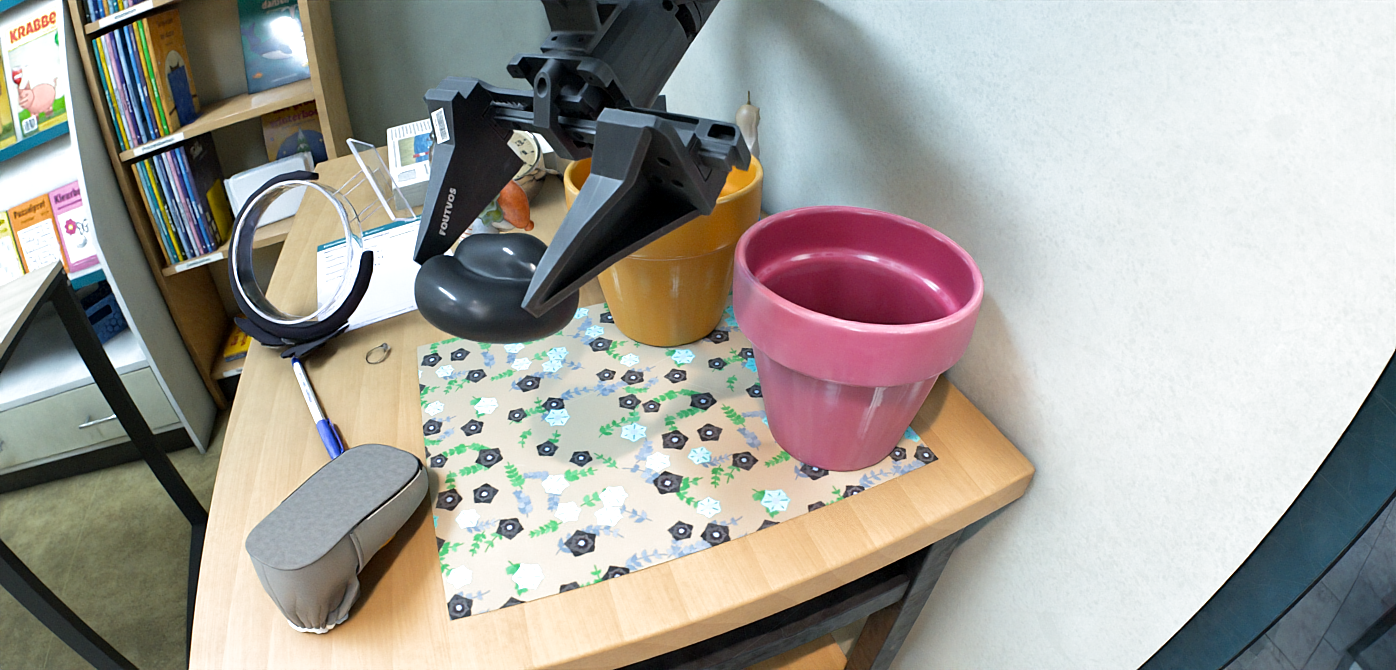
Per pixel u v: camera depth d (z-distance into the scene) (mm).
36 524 1061
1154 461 289
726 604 313
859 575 351
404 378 462
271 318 466
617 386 455
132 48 945
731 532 351
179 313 1312
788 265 408
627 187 232
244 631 274
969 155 386
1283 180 188
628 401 442
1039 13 294
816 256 415
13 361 1134
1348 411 172
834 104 518
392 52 1492
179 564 1067
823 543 344
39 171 920
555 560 335
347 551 285
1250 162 202
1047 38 295
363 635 285
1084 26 269
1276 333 207
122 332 1249
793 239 406
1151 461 291
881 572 466
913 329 293
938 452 397
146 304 1176
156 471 1036
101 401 1143
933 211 437
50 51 852
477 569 327
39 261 979
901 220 390
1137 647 305
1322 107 160
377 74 1508
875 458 381
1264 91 185
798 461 395
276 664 261
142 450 997
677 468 392
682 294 450
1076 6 268
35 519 1073
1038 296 359
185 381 1328
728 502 369
